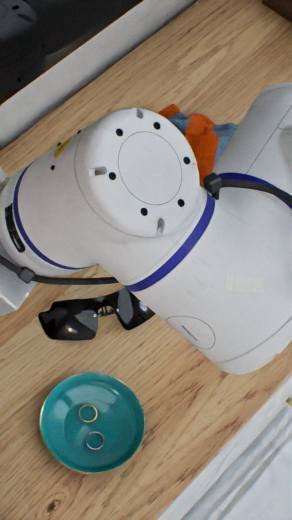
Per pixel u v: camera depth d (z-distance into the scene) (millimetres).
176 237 739
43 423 1015
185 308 763
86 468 1002
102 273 1128
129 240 728
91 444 1028
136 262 746
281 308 775
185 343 1099
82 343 1084
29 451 1019
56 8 660
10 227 806
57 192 738
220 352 787
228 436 1054
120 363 1078
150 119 733
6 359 1064
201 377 1082
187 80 1276
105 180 700
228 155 837
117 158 709
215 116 1254
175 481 1024
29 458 1016
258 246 776
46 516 990
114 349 1085
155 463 1030
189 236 742
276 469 1900
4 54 648
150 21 1304
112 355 1081
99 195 700
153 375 1076
